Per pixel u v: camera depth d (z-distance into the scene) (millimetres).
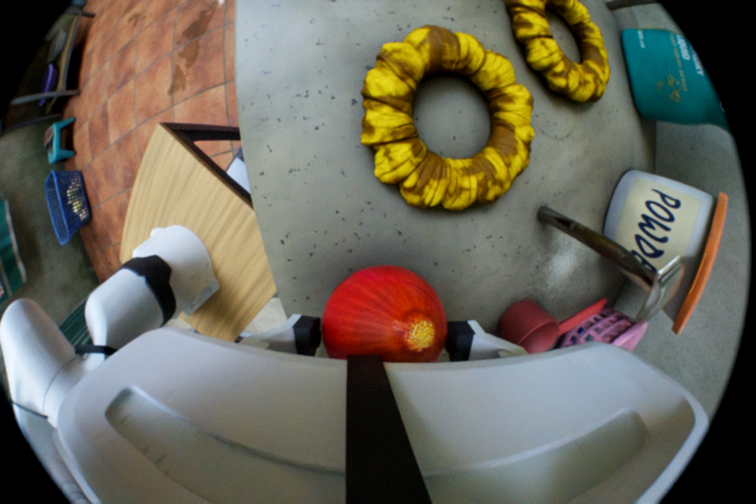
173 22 421
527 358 58
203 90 634
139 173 275
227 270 372
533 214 136
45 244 460
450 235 142
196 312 418
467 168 105
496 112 99
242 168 577
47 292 453
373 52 92
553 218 118
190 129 318
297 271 150
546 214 125
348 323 94
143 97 577
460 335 94
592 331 157
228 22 501
